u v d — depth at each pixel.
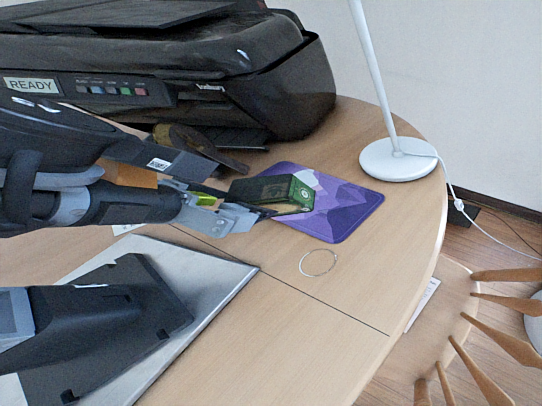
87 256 0.270
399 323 0.233
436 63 0.535
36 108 0.107
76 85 0.272
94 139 0.118
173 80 0.269
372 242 0.293
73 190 0.127
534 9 0.372
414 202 0.339
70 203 0.132
